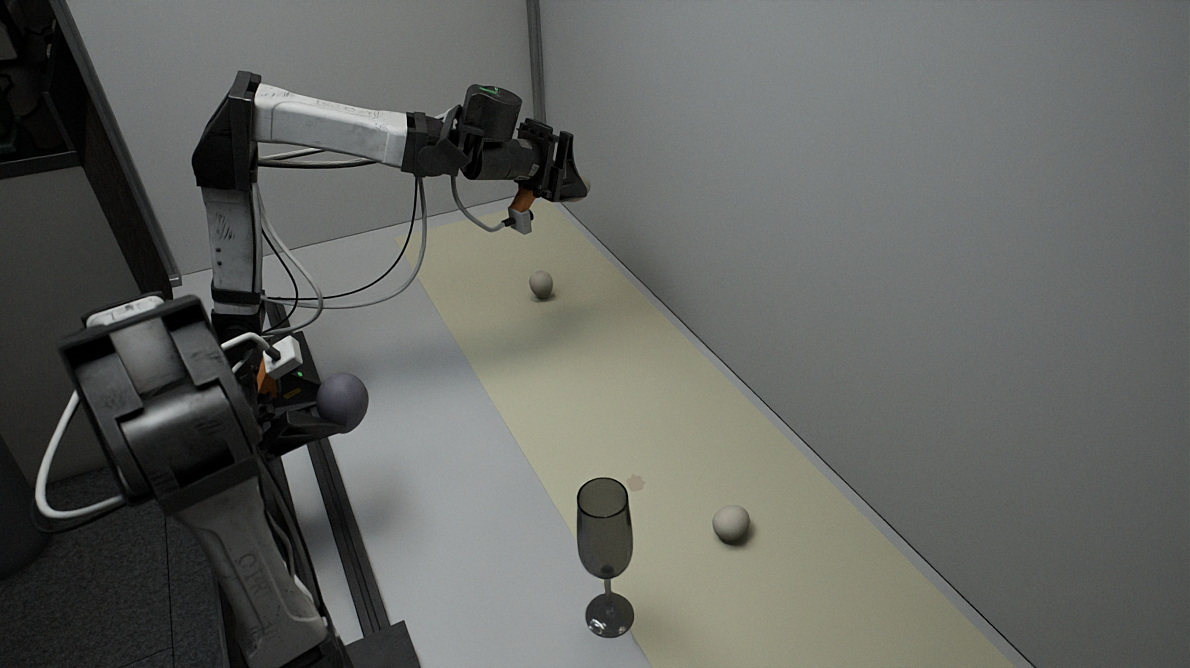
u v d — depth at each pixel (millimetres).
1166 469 650
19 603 1790
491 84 1572
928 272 819
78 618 1758
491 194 1712
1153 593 695
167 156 1363
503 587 933
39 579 1841
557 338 1322
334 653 679
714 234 1179
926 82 751
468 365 1267
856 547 975
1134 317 636
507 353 1290
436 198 1654
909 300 855
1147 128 585
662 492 1048
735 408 1180
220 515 581
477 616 902
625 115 1324
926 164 780
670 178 1249
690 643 872
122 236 1907
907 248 835
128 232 2004
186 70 1304
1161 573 683
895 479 967
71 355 533
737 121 1042
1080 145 634
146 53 1265
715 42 1035
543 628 889
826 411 1054
